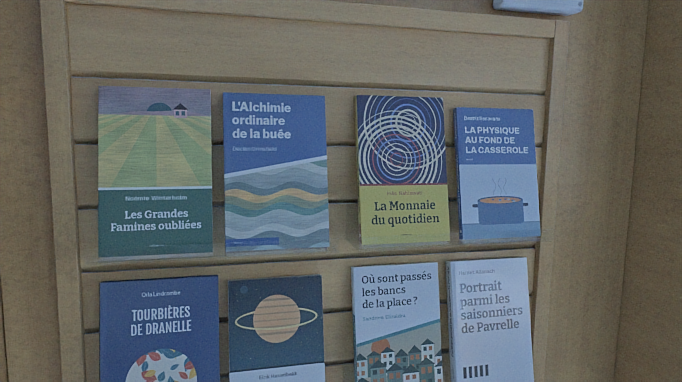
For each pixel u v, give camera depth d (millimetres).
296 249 774
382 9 750
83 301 702
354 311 783
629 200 957
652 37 906
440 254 842
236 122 698
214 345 719
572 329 960
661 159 892
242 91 722
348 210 789
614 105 919
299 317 759
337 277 798
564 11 829
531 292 904
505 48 824
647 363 928
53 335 716
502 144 817
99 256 645
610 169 935
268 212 700
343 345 816
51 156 657
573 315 957
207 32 699
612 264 966
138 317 695
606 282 968
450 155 823
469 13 787
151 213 665
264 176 702
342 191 782
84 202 686
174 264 734
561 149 901
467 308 826
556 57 838
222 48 707
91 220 691
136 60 680
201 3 682
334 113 762
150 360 695
